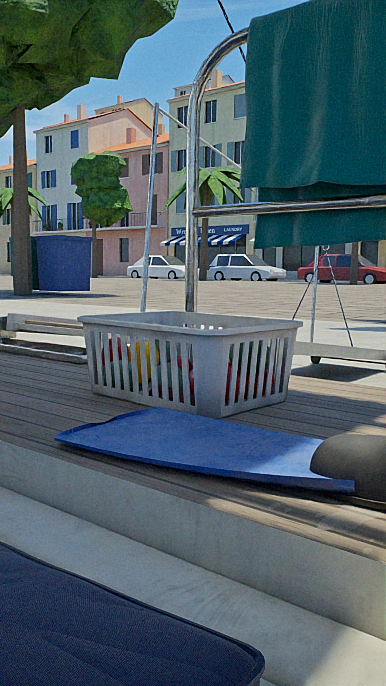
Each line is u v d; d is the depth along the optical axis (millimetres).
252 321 1016
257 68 1002
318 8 929
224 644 337
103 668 311
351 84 907
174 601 465
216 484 579
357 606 442
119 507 596
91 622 352
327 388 1066
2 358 1375
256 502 535
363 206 925
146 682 303
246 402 871
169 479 592
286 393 949
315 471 563
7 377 1136
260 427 793
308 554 464
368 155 898
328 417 853
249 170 1027
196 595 474
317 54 942
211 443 689
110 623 352
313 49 948
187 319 1121
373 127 888
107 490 605
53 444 705
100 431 738
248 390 872
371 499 519
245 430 739
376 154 893
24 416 837
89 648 327
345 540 461
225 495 551
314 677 380
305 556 466
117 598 385
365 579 436
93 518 623
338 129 916
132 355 907
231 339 818
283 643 414
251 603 464
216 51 1063
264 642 415
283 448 659
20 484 701
